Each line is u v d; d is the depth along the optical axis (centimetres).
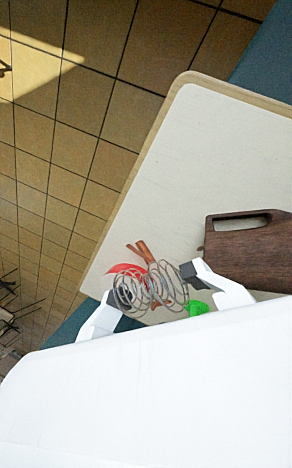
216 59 63.2
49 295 240.7
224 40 60.1
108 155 97.4
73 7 67.5
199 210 28.4
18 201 145.7
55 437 5.3
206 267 9.5
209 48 62.3
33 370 8.6
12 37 79.7
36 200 137.9
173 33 63.0
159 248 36.0
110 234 38.3
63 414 5.8
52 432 5.5
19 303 305.2
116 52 71.1
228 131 21.3
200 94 20.2
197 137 22.7
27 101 94.6
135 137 87.4
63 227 146.4
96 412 5.3
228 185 24.8
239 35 58.4
